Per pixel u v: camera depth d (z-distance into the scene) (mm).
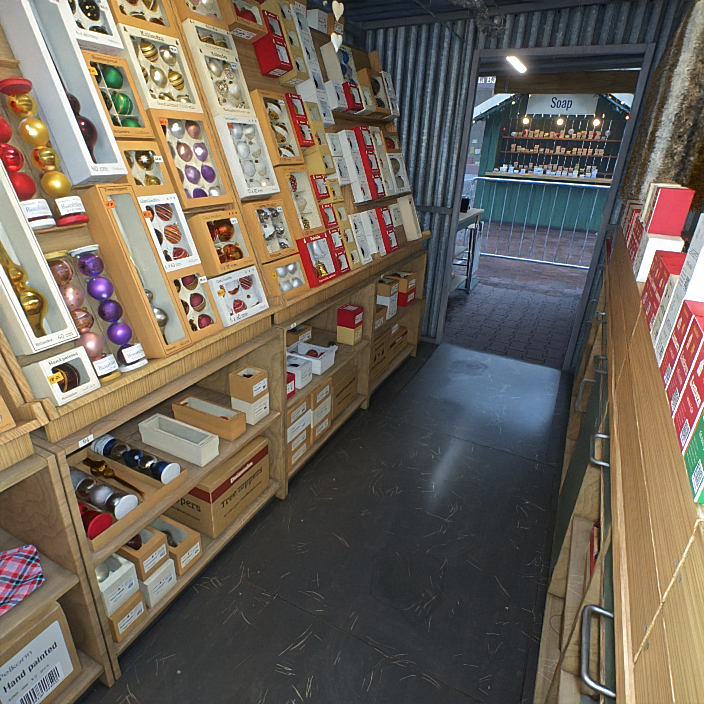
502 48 2849
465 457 2353
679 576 412
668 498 497
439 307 3623
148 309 1205
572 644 947
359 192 2349
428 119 3191
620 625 530
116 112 1260
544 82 4814
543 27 2718
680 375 558
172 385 1289
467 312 4444
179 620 1500
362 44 3165
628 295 1227
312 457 2288
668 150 1563
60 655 1179
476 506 2034
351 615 1541
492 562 1762
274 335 1665
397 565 1732
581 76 4658
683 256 902
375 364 2825
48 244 1109
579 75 4662
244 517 1791
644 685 433
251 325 1592
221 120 1564
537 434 2571
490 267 6171
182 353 1255
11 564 1113
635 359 894
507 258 6148
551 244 7883
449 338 3820
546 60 4279
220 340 1462
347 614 1543
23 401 970
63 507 1044
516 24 2769
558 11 2659
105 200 1139
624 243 1669
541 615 1570
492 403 2863
